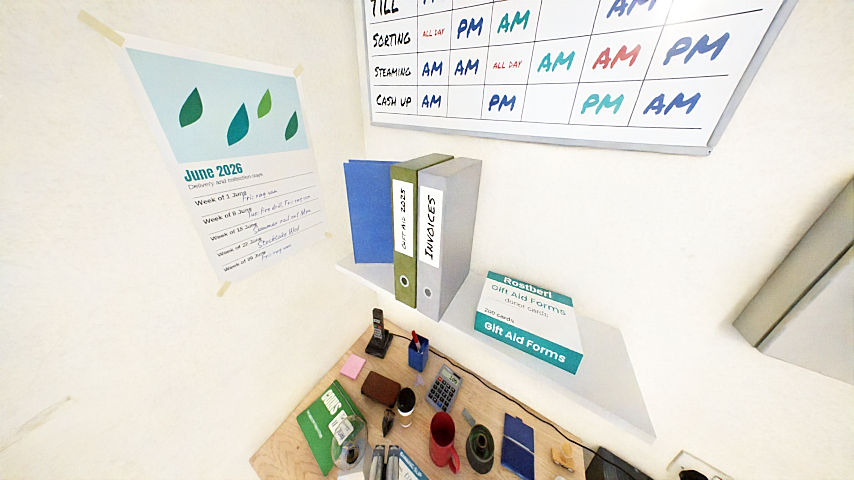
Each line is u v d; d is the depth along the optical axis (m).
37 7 0.307
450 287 0.585
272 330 0.652
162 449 0.495
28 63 0.308
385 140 0.776
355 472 0.566
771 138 0.376
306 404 0.778
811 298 0.364
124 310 0.408
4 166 0.307
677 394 0.555
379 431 0.721
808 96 0.352
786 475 0.504
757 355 0.464
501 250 0.676
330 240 0.774
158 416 0.477
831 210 0.367
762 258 0.420
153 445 0.481
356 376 0.858
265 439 0.708
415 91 0.650
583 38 0.438
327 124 0.678
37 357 0.352
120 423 0.435
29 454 0.367
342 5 0.652
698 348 0.506
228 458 0.620
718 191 0.420
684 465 0.591
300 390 0.791
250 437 0.663
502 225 0.650
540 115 0.510
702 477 0.570
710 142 0.397
